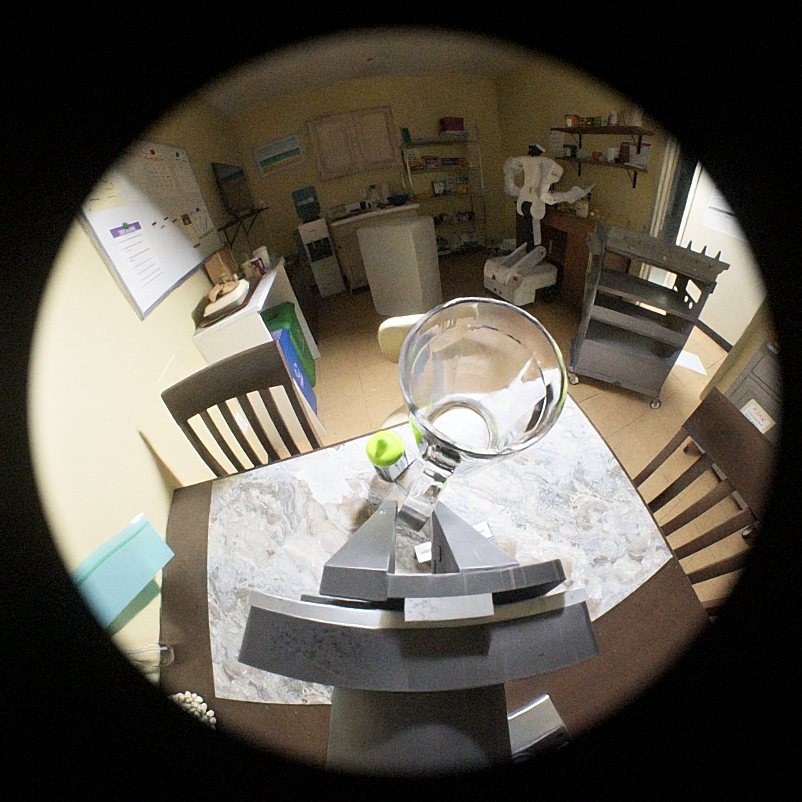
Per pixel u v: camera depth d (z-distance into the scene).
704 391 1.203
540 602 0.055
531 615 0.052
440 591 0.058
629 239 0.777
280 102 1.422
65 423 0.298
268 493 0.586
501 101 1.733
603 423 1.368
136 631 0.278
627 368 1.273
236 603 0.398
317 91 1.442
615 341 1.317
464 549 0.082
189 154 0.844
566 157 1.448
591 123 1.028
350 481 0.583
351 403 1.812
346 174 2.092
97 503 0.337
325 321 2.644
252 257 1.940
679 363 1.527
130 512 0.433
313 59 0.924
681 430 0.360
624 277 1.165
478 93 1.701
